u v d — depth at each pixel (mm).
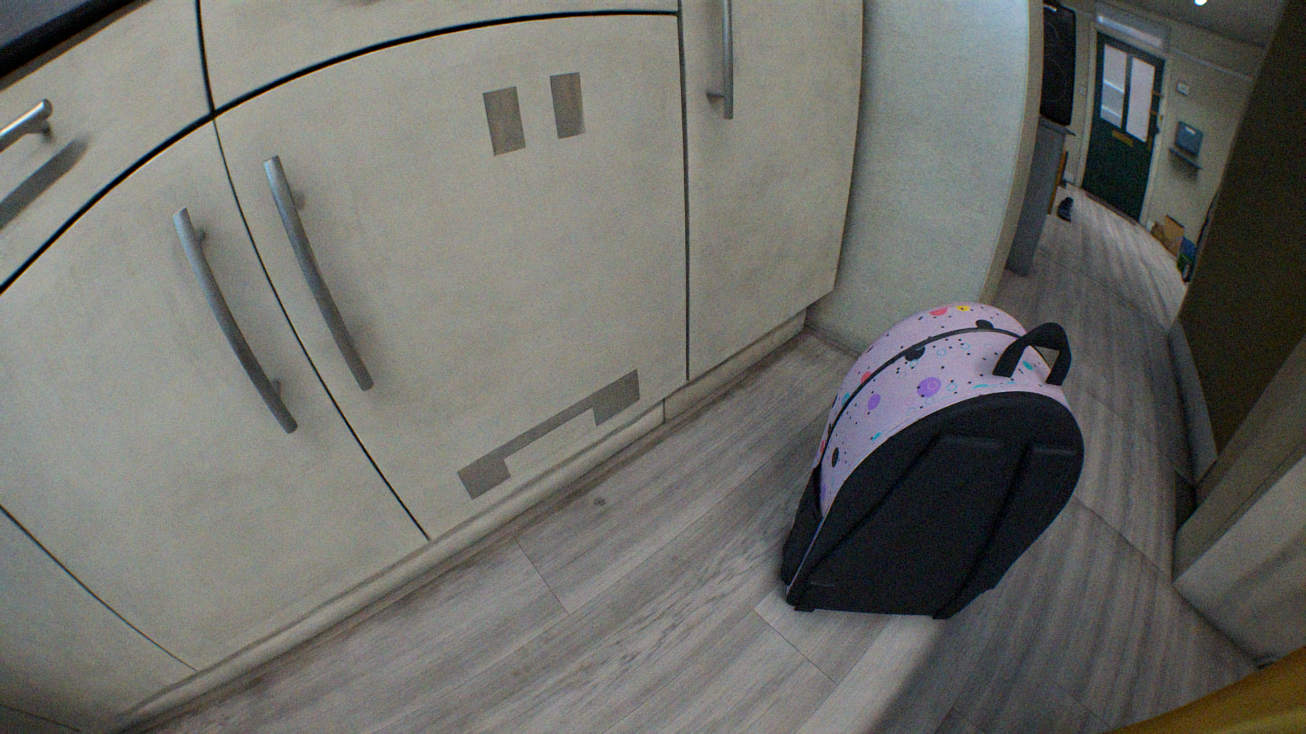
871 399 412
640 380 690
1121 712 253
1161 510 498
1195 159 1300
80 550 192
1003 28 404
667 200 547
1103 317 1105
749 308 790
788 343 1094
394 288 386
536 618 624
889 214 810
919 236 776
